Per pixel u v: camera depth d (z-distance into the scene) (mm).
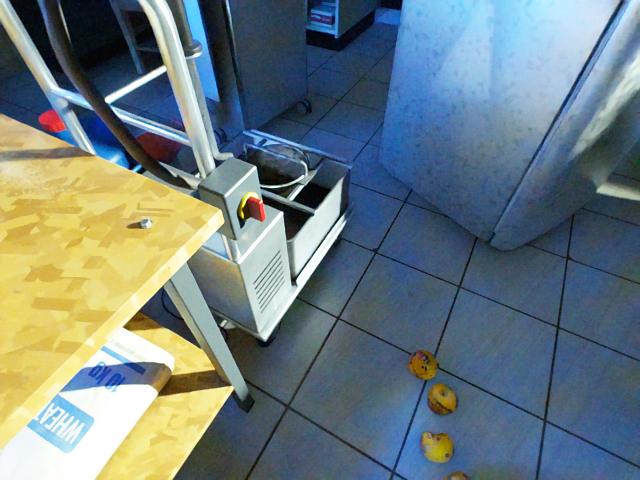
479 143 1087
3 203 430
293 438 899
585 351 1026
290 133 1773
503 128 1002
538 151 971
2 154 495
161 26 374
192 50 676
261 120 1643
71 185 449
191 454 880
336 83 2098
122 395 680
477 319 1100
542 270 1212
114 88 2118
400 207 1421
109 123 456
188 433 715
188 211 414
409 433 901
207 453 881
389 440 891
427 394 932
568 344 1041
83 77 416
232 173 519
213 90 1420
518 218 1105
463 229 1339
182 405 749
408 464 857
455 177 1226
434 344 1050
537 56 847
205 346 623
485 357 1022
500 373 992
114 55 2411
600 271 1204
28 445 617
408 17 1086
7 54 2204
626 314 1099
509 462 855
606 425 901
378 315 1116
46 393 294
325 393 967
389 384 979
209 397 759
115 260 370
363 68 2216
